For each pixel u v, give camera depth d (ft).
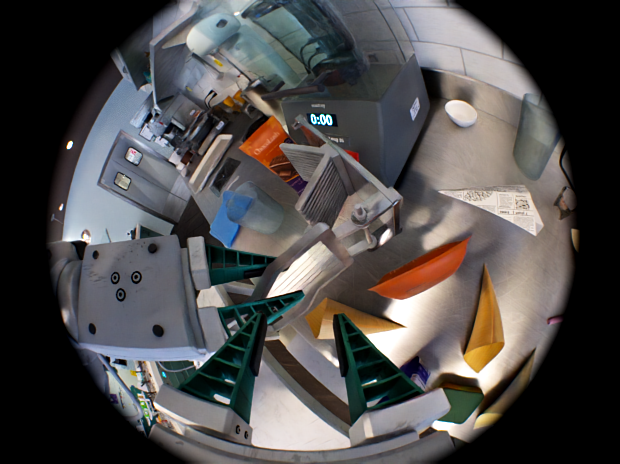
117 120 5.023
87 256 0.174
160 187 9.397
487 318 0.502
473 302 0.669
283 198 1.603
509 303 0.521
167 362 3.384
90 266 0.170
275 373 1.333
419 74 0.813
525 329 0.374
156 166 8.648
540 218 0.480
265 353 1.550
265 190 1.774
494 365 0.420
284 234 1.461
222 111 3.186
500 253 0.648
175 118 4.079
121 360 8.539
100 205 6.104
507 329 0.468
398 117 0.823
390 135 0.834
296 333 3.751
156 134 3.820
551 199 0.414
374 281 1.007
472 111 0.844
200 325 0.258
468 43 0.416
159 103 3.948
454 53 0.600
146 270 0.246
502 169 0.723
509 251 0.612
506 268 0.600
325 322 0.857
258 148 0.995
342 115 0.873
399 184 1.114
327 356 0.972
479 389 0.386
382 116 0.736
